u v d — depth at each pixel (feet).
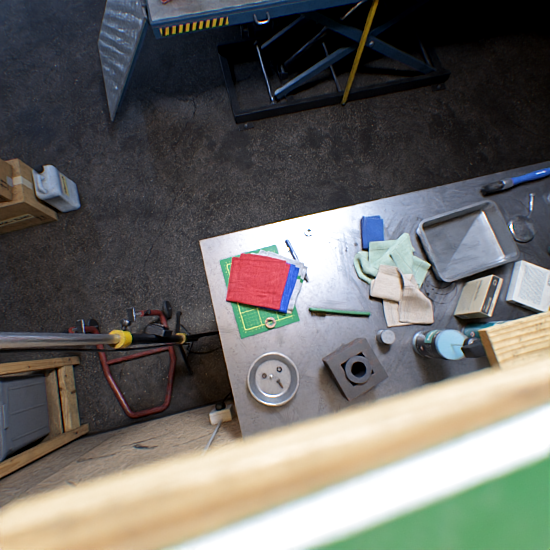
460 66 6.772
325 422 0.282
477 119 6.529
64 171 6.039
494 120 6.536
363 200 6.100
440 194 3.010
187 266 5.748
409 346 2.724
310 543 0.177
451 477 0.198
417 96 6.596
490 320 2.788
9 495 2.825
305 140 6.316
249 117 6.218
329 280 2.816
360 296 2.796
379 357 2.698
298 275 2.756
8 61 6.476
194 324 5.552
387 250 2.857
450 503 0.182
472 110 6.568
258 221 5.954
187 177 6.087
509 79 6.744
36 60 6.498
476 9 7.085
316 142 6.314
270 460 0.234
